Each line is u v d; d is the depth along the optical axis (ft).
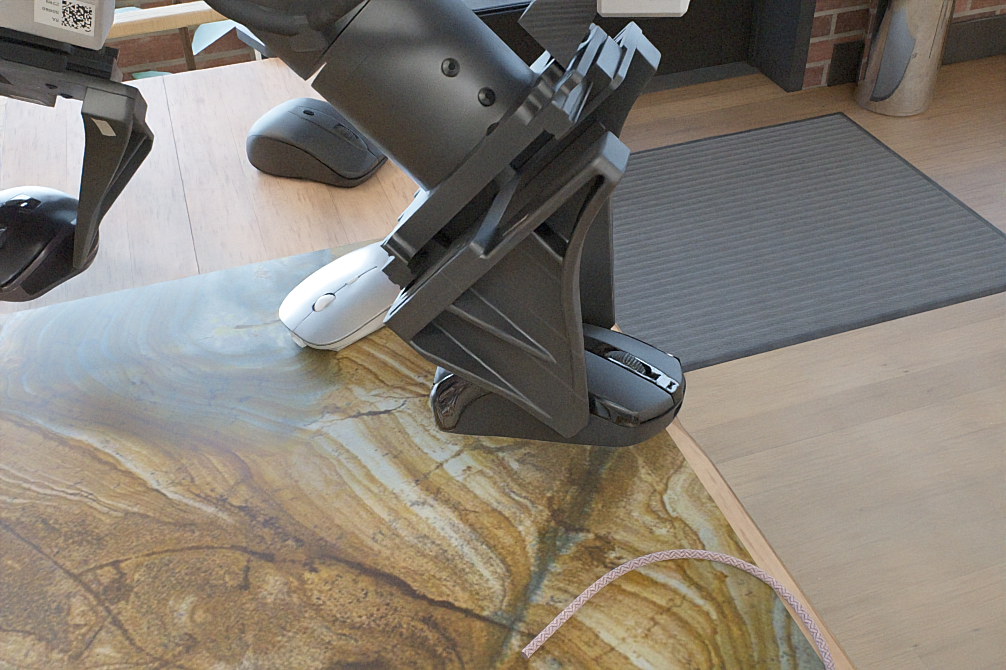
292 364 1.810
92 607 1.416
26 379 1.800
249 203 2.257
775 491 5.501
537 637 1.342
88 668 1.340
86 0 1.306
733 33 9.438
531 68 1.249
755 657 1.323
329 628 1.377
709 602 1.391
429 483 1.578
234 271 2.040
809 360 6.329
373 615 1.391
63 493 1.585
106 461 1.636
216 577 1.450
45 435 1.687
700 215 7.621
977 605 4.898
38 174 2.387
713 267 7.098
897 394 6.065
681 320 6.646
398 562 1.461
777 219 7.546
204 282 2.014
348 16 1.077
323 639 1.364
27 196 1.765
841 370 6.247
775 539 5.247
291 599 1.416
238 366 1.810
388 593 1.419
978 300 6.747
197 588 1.436
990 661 4.661
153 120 2.586
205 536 1.509
